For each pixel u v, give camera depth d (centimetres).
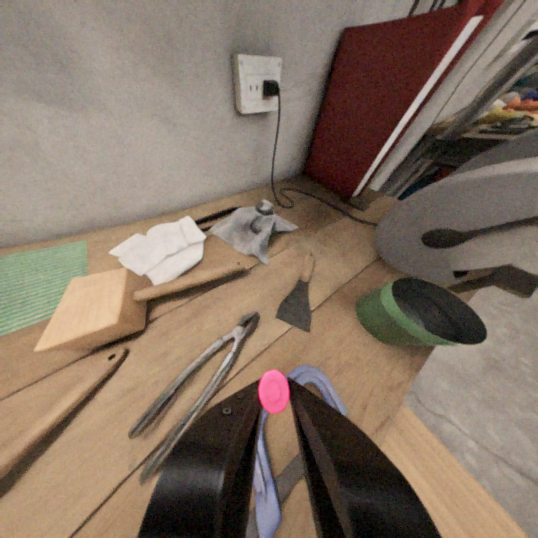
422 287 25.6
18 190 31.3
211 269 29.8
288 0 34.6
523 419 89.7
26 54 24.9
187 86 32.6
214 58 32.6
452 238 25.6
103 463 18.8
